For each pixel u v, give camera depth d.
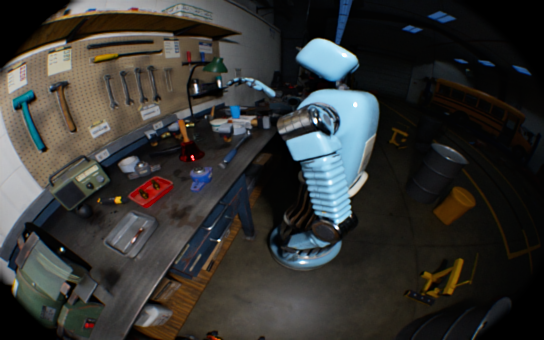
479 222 1.140
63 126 0.430
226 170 0.699
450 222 1.199
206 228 0.544
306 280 0.995
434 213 1.393
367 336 0.498
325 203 0.381
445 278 0.742
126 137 0.805
